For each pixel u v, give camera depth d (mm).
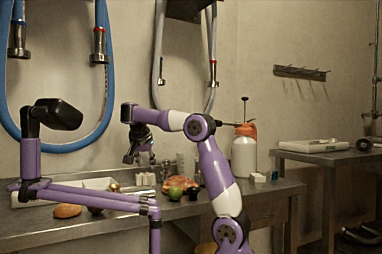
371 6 2182
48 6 1037
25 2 999
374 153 1455
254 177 1180
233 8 1485
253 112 1583
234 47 1497
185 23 1339
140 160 869
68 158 1089
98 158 1149
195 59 1374
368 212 2261
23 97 1005
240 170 1258
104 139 1159
